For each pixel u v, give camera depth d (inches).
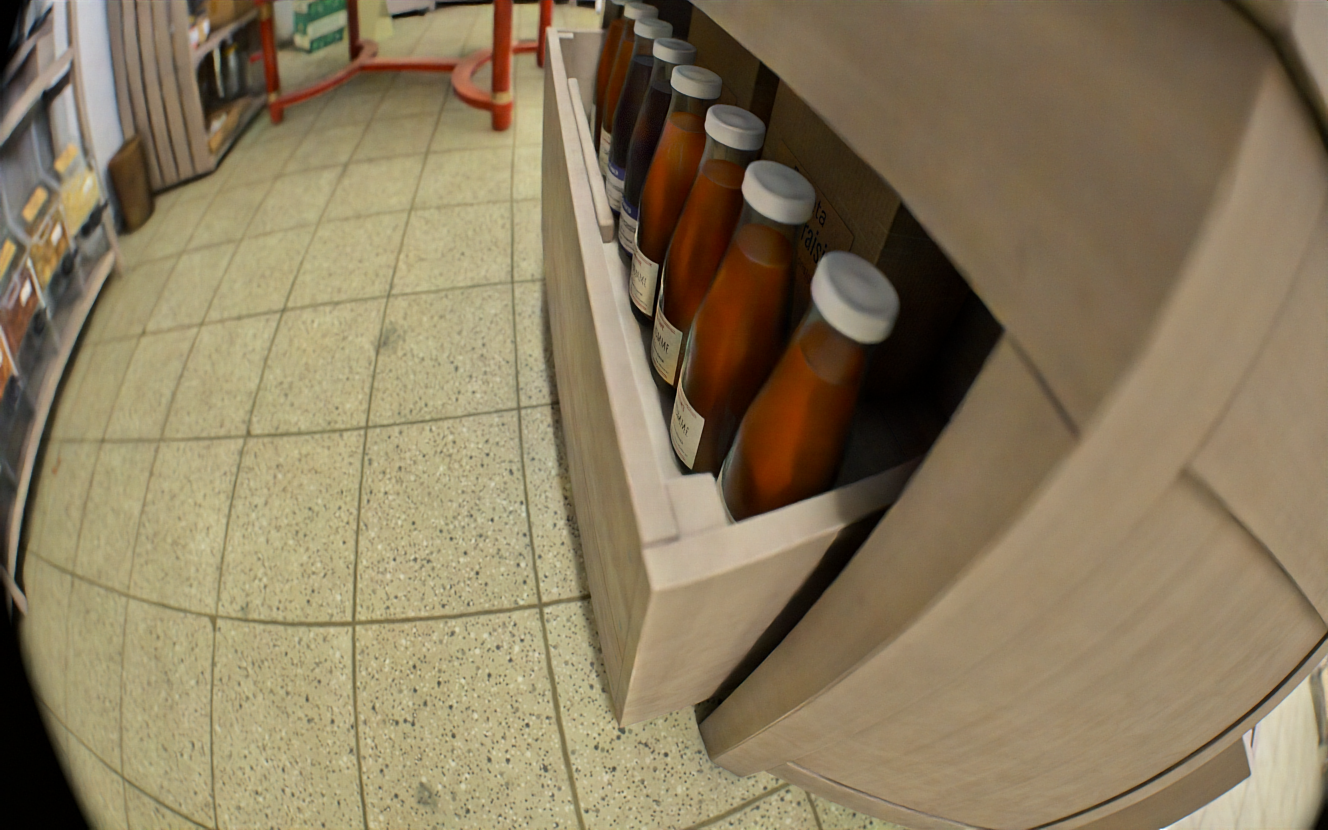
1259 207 2.07
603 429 11.61
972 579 6.25
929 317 19.71
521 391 31.61
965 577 6.31
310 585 18.38
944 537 6.74
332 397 26.46
